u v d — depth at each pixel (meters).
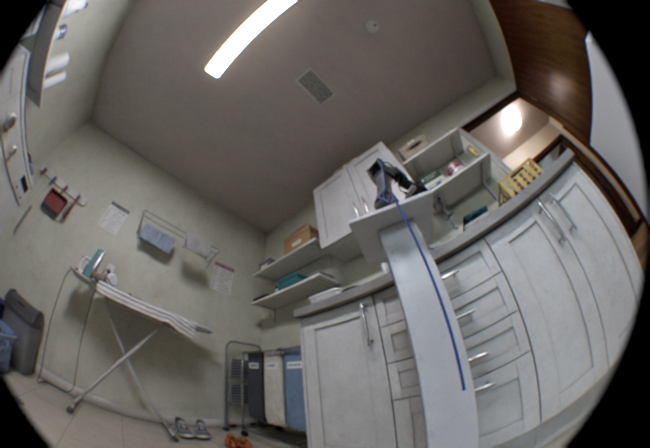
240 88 1.376
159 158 1.742
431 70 1.229
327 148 1.904
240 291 1.984
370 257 0.591
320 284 1.498
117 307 0.930
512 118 1.333
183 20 0.772
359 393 0.533
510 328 0.308
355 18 0.947
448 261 0.568
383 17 0.910
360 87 1.434
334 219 1.495
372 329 0.648
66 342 0.419
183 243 1.444
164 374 0.935
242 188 2.200
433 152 1.220
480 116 1.173
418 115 1.609
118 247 1.147
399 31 0.991
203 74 1.212
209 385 1.147
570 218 0.214
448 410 0.174
